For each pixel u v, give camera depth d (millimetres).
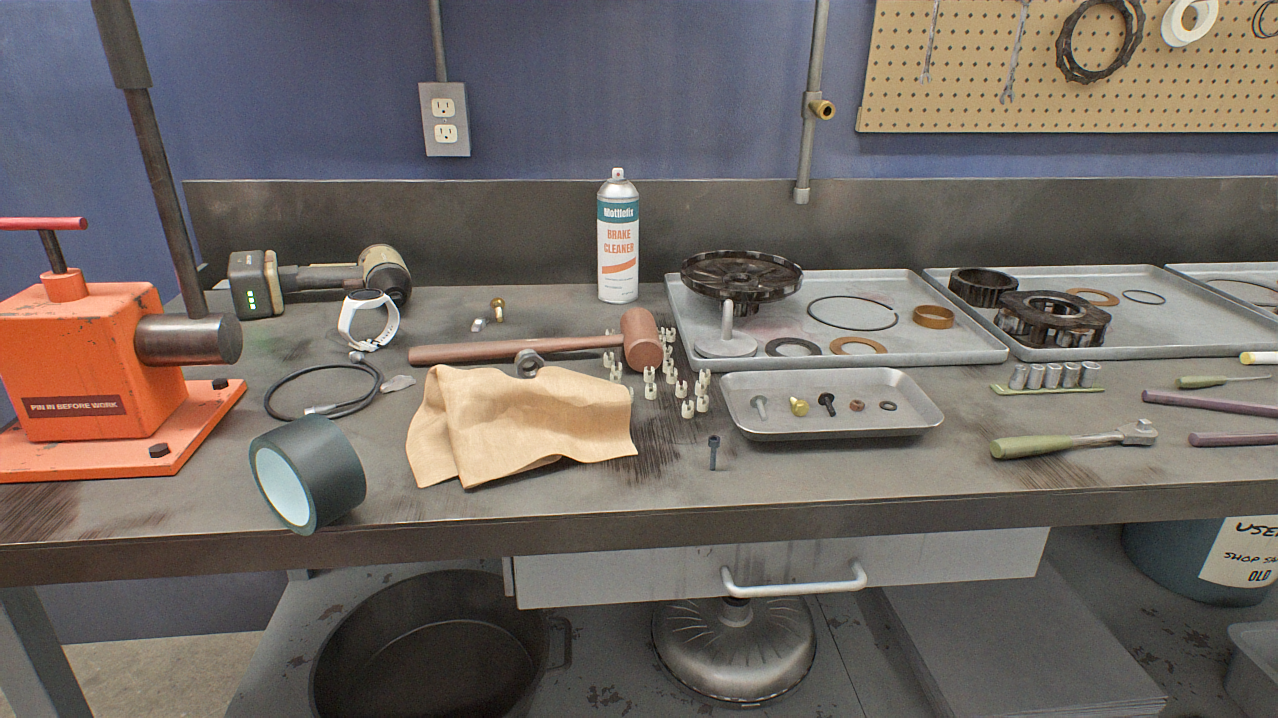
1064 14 1209
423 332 1043
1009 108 1268
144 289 753
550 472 742
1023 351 989
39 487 705
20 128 1138
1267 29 1257
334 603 1425
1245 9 1238
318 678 1163
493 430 754
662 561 740
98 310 696
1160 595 1493
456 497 703
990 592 1429
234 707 1216
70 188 1183
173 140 1168
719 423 835
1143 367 990
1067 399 904
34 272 1235
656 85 1209
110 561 652
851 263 1356
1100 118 1293
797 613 1289
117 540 643
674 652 1226
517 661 1304
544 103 1203
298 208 1205
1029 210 1348
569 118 1217
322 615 1397
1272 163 1392
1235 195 1379
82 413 731
